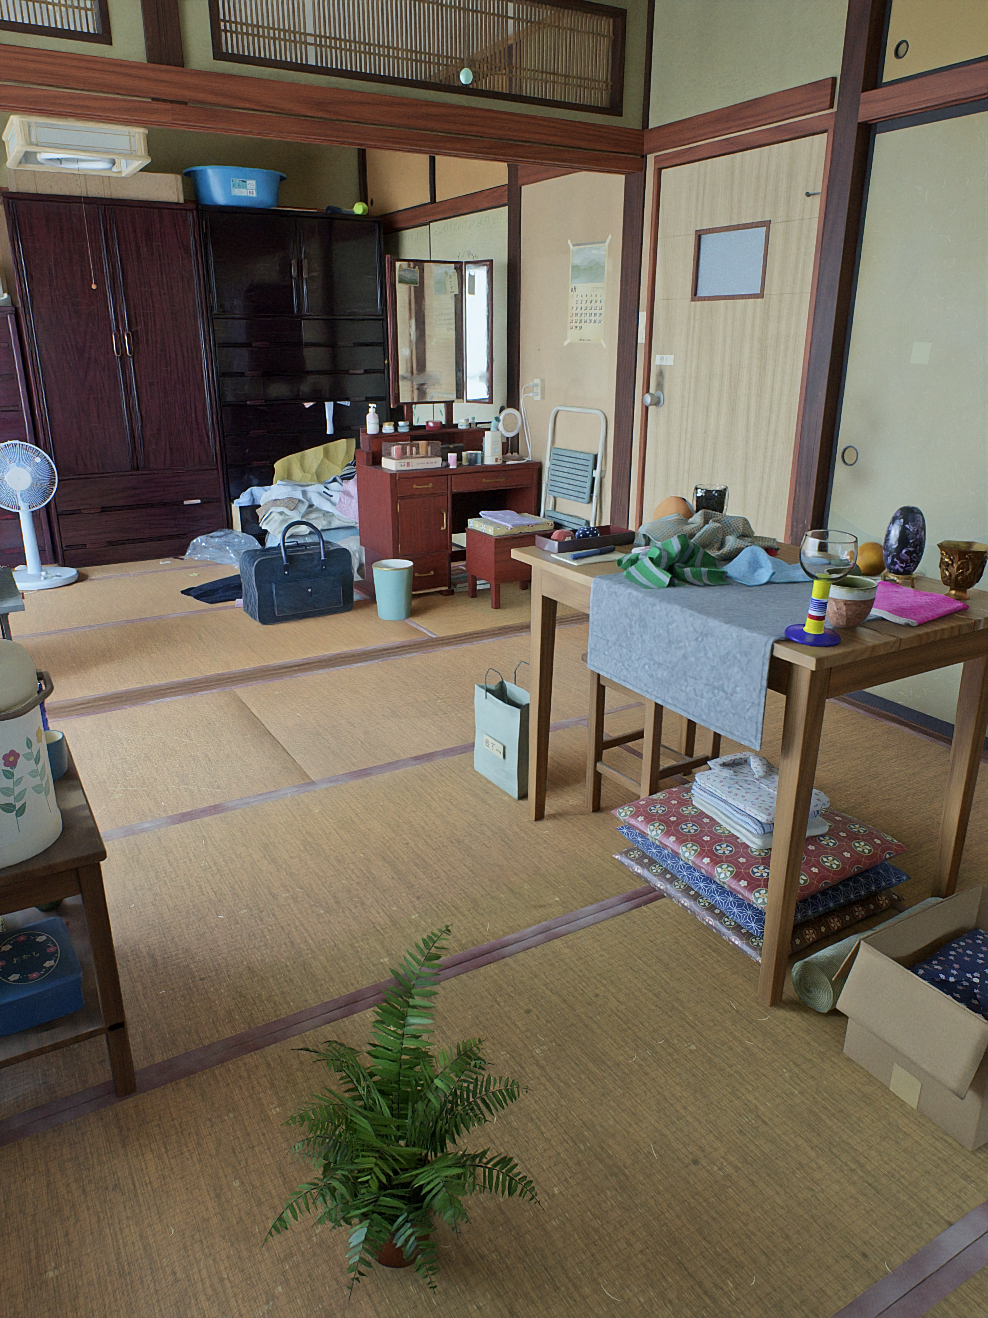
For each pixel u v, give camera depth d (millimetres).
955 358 2626
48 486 4741
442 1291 1193
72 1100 1490
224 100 2720
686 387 3522
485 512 4251
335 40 2878
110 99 2585
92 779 2573
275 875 2114
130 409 4841
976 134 2471
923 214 2636
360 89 2930
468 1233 1270
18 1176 1356
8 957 1495
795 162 2929
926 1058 1388
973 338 2572
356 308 5278
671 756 2403
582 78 3329
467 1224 1283
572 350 4095
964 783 1817
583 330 4001
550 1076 1540
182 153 5128
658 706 2110
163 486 5026
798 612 1636
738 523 2153
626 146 3429
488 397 4399
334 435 5429
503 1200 1318
